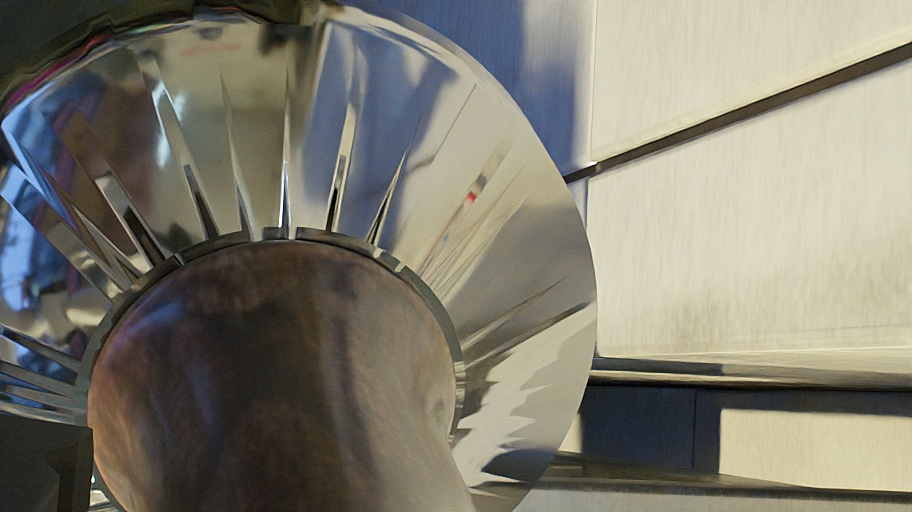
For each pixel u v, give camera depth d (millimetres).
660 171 366
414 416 133
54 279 145
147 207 143
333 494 116
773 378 598
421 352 145
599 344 399
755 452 766
